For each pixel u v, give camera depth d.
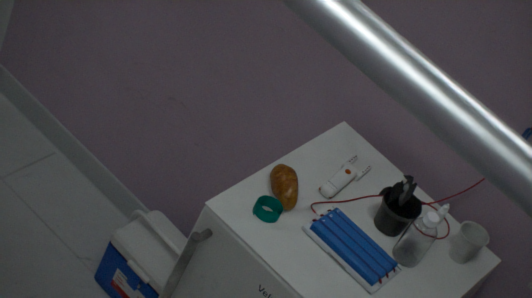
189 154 3.100
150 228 3.089
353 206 2.459
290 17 2.707
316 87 2.734
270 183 2.413
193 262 2.387
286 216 2.361
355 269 2.308
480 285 2.552
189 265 2.399
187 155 3.107
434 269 2.415
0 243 3.131
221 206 2.312
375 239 2.412
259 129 2.902
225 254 2.315
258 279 2.280
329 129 2.756
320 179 2.480
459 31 2.431
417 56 0.525
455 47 2.451
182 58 2.984
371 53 0.527
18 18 3.351
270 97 2.839
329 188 2.434
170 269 3.014
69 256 3.188
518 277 2.565
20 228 3.192
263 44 2.791
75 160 3.412
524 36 2.339
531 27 2.322
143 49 3.064
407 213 2.386
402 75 0.521
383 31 0.530
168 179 3.191
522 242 2.524
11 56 3.438
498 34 2.375
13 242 3.150
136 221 3.088
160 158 3.181
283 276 2.241
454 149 0.519
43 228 3.223
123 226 3.063
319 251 2.326
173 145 3.127
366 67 0.532
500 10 2.352
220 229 2.297
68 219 3.280
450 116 0.513
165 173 3.190
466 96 0.517
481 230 2.445
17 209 3.236
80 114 3.332
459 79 2.474
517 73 2.380
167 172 3.183
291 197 2.348
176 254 3.058
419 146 2.606
